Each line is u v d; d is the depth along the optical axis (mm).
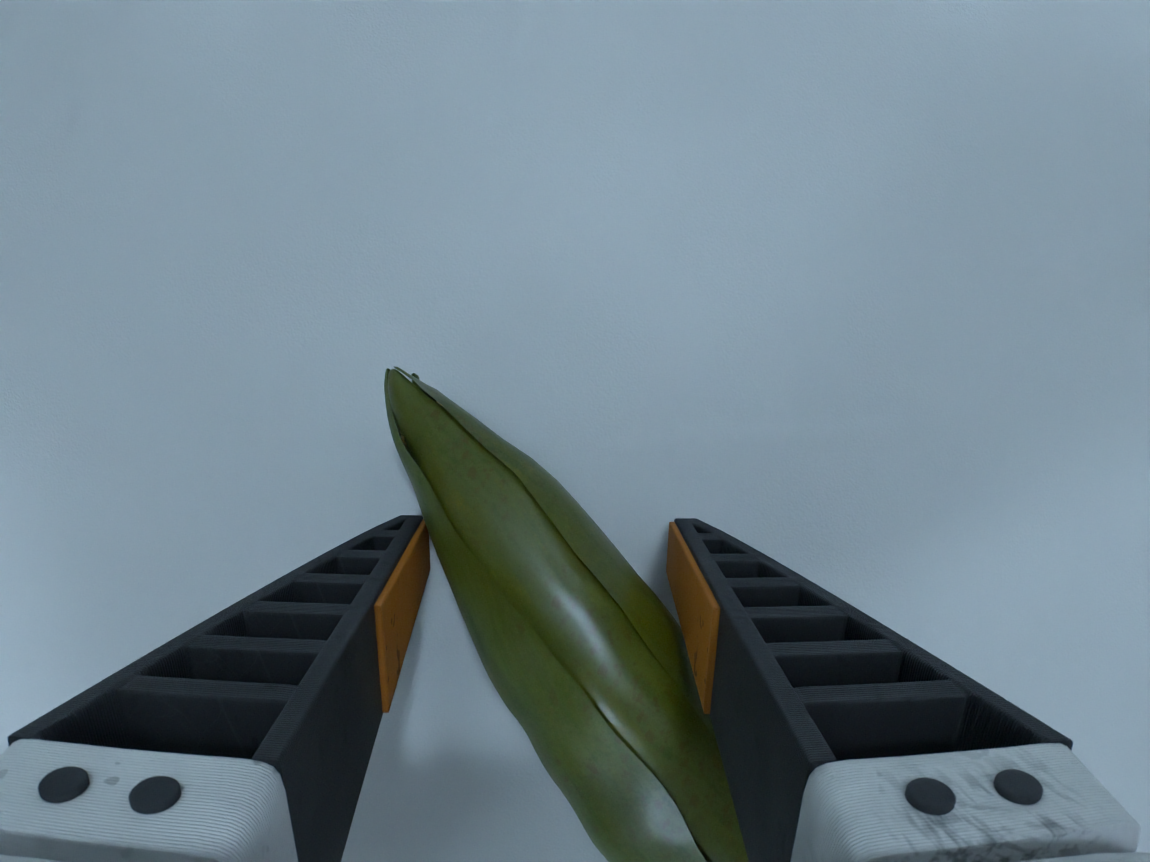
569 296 154
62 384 151
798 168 155
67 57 153
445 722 151
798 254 155
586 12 155
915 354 155
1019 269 156
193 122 153
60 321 151
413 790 151
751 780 86
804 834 67
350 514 152
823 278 155
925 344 155
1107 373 156
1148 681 154
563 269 154
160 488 151
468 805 151
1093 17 158
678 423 154
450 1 155
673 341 154
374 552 123
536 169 154
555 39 155
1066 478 155
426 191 154
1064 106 157
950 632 154
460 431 132
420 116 154
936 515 154
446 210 154
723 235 155
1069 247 156
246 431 152
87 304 152
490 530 126
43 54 153
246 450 152
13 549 150
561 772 123
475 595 127
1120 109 157
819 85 156
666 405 154
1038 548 155
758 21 156
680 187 155
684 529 139
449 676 152
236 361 152
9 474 150
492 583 125
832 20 156
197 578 151
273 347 152
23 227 152
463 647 152
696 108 155
